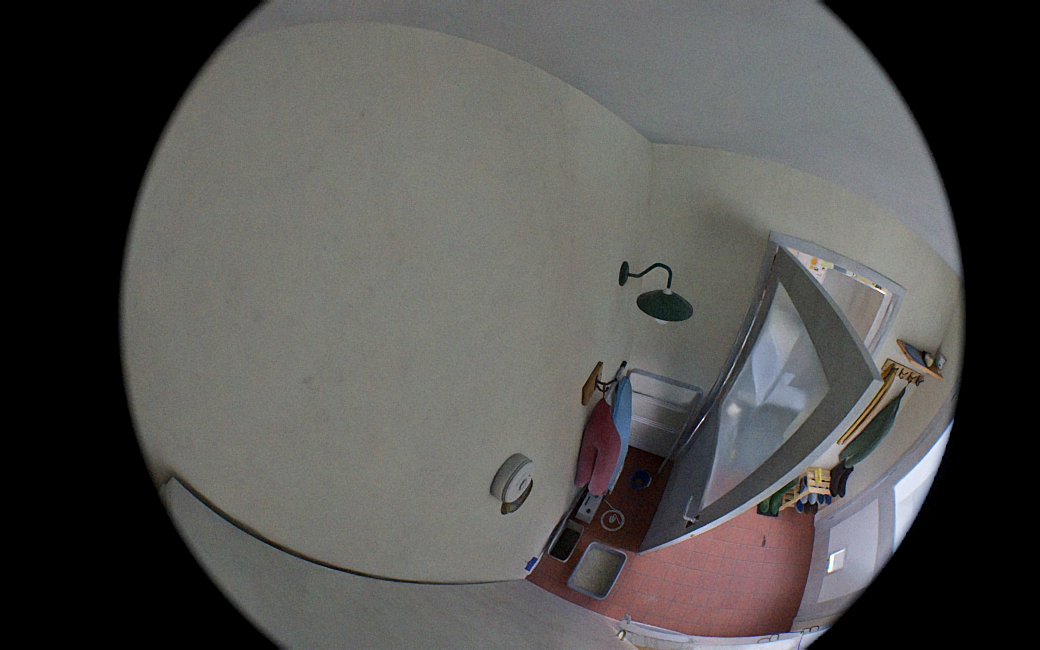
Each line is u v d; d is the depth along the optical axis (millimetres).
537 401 487
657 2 70
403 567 224
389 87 114
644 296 829
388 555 200
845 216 495
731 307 1091
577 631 351
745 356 1050
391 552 205
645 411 1804
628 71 228
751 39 68
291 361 116
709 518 623
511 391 390
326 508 135
